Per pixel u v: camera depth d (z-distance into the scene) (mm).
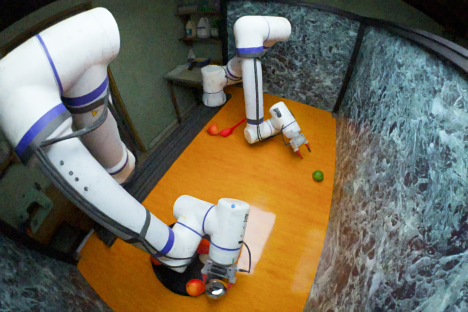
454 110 134
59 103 178
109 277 525
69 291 299
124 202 288
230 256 437
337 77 1117
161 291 527
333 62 1053
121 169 592
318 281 507
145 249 331
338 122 1165
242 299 523
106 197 250
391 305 138
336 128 1185
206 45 2105
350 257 394
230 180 920
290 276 580
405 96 334
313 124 1237
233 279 453
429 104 220
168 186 891
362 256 337
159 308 471
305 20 931
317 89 1274
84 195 214
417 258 148
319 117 1300
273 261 632
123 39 1299
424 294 84
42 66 122
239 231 449
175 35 1920
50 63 133
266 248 674
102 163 498
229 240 437
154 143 2351
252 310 488
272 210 799
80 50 175
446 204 128
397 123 371
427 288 86
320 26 913
